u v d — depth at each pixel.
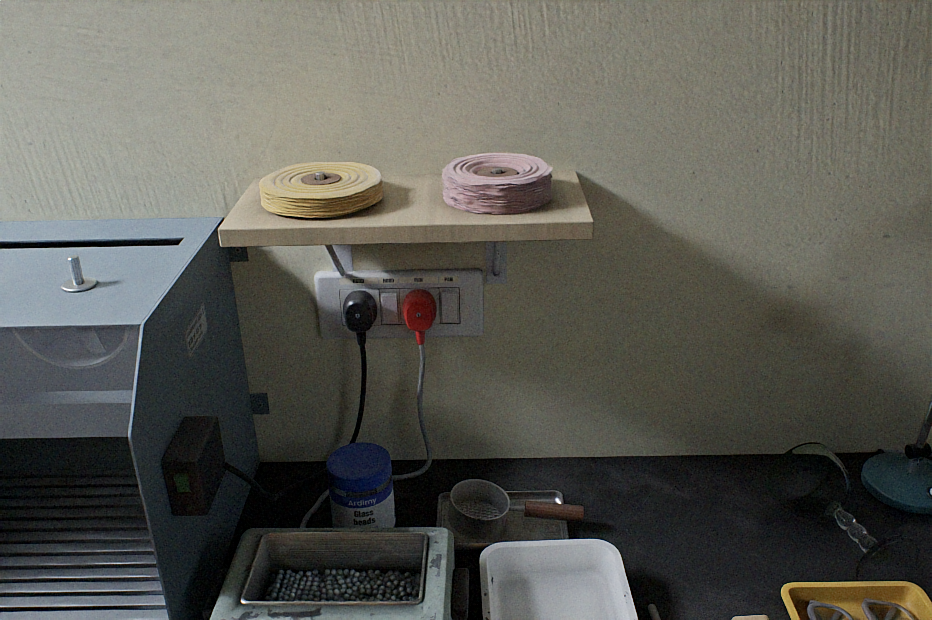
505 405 1.128
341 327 1.071
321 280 1.044
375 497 0.987
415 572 0.908
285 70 0.948
